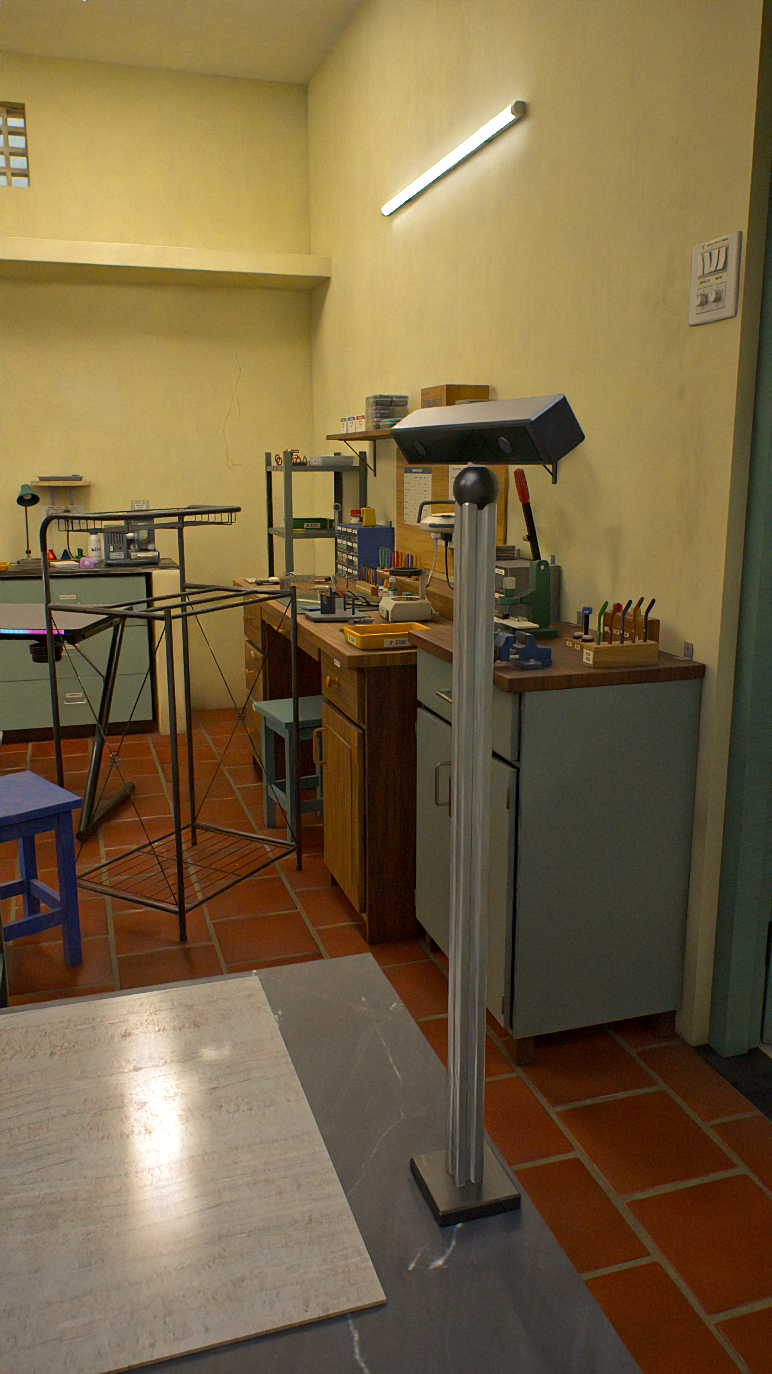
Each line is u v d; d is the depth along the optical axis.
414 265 3.612
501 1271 0.637
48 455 4.846
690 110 2.033
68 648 4.648
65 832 2.540
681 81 2.055
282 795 3.455
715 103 1.956
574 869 2.109
